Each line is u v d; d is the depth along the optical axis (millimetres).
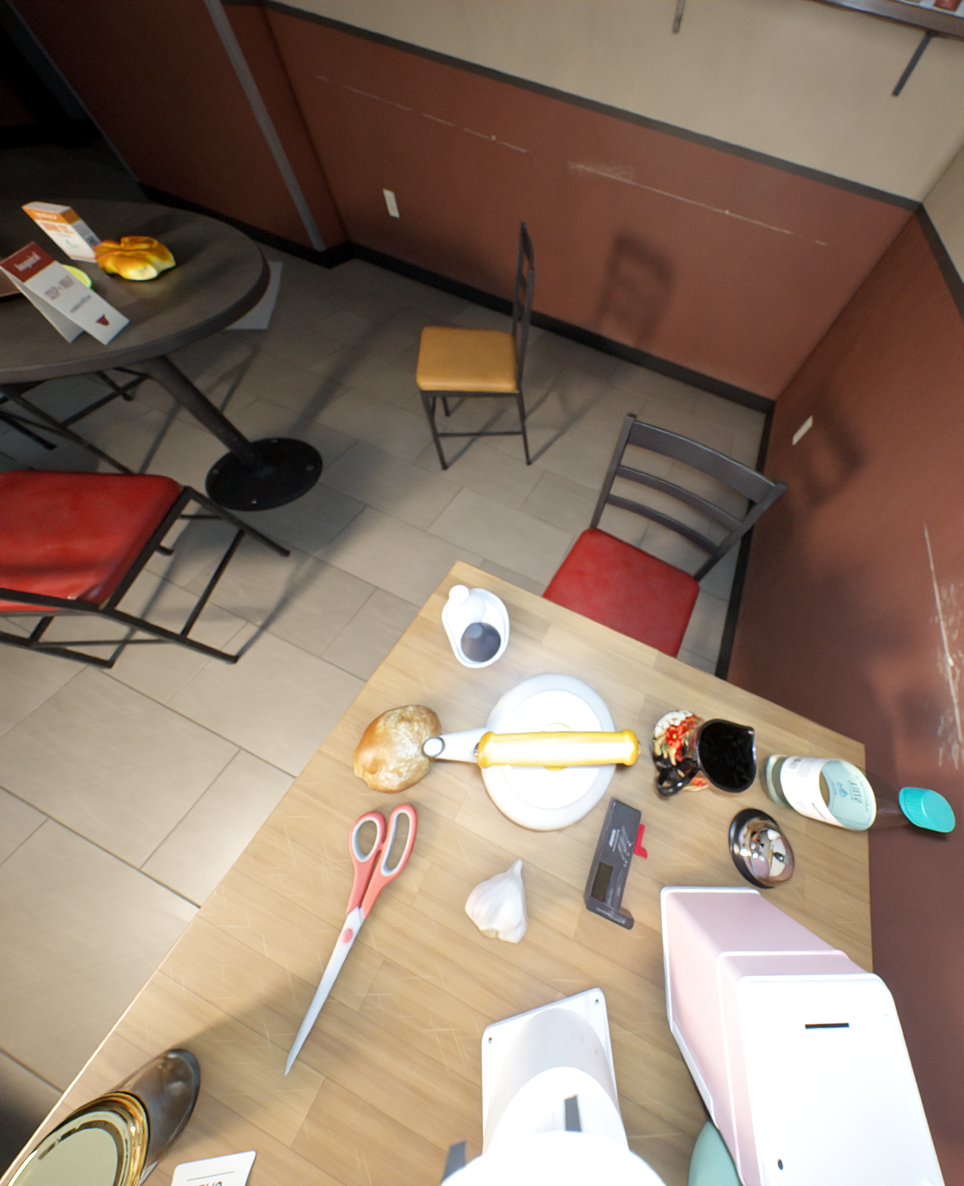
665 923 376
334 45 1631
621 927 381
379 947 349
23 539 758
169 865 858
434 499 1522
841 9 1089
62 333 688
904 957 431
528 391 1993
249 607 1189
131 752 956
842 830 458
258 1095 297
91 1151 239
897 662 610
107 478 867
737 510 1746
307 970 335
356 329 2063
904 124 1210
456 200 1942
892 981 432
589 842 415
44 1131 275
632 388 2151
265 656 1121
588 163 1608
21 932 776
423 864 385
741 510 1750
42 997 736
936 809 289
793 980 252
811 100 1245
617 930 380
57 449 1390
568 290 2086
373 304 2218
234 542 1088
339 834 387
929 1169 213
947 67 1101
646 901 395
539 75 1453
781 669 922
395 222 2172
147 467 1406
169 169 2226
